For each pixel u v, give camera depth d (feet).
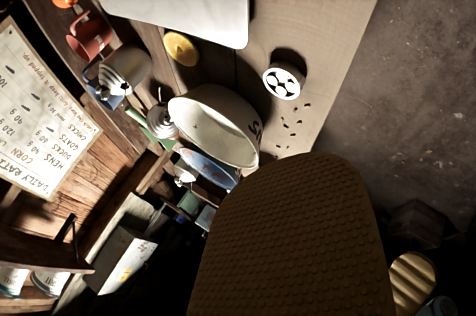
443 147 3.722
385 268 0.238
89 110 2.420
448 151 3.700
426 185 4.852
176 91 1.656
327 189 0.388
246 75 1.114
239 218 0.452
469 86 2.531
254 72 1.065
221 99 1.191
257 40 0.892
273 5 0.717
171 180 5.177
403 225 5.487
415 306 0.929
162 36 1.184
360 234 0.293
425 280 0.932
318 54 0.792
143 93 2.042
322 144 6.122
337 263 0.281
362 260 0.262
